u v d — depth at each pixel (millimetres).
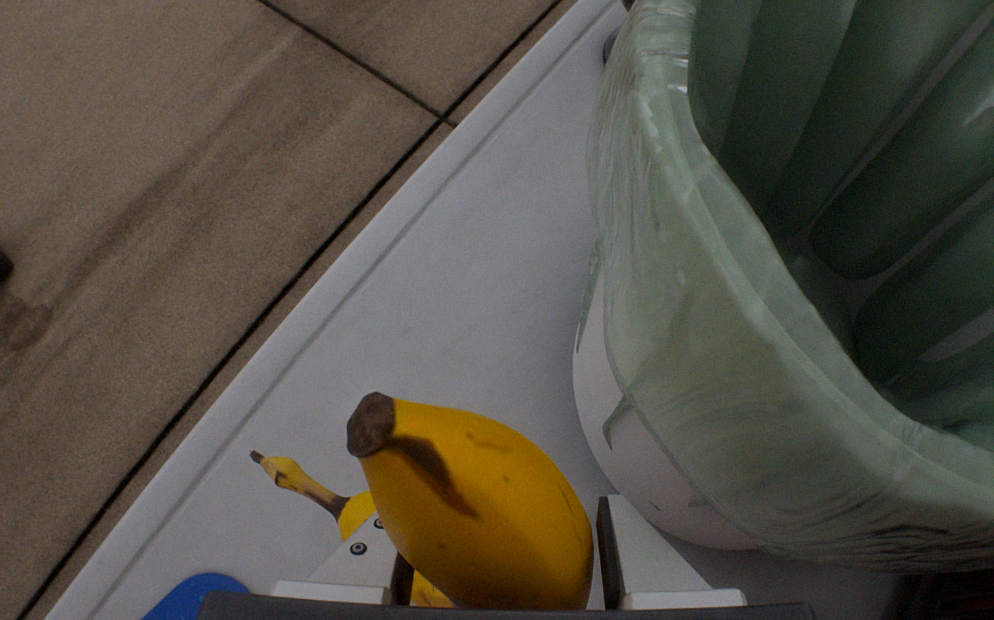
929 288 291
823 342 357
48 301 1110
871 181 299
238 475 312
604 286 244
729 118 293
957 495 129
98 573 288
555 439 330
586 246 372
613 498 150
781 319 360
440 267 361
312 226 1203
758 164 323
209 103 1294
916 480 133
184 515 302
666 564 130
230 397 326
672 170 154
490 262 364
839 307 355
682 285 166
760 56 261
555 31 432
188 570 293
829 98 279
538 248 369
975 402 249
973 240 261
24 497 978
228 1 1406
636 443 257
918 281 297
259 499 308
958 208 265
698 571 310
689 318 169
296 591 120
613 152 398
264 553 299
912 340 304
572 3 1466
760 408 159
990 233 251
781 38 254
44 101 1277
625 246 206
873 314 332
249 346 1110
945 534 299
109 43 1345
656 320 191
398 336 344
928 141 264
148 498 303
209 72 1324
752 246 376
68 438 1023
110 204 1192
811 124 294
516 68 418
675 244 163
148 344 1096
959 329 272
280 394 328
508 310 354
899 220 297
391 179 1251
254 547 300
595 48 429
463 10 1432
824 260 350
